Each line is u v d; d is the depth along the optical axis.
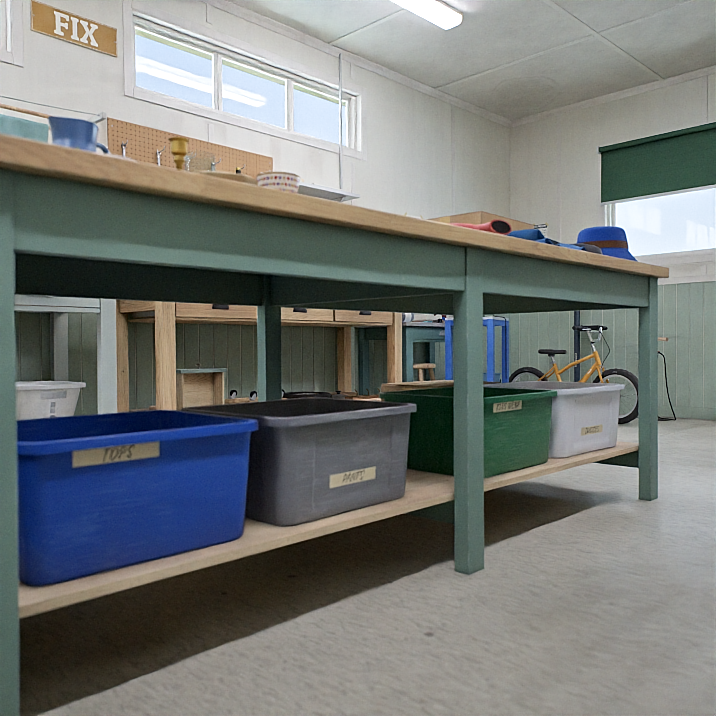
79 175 0.997
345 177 4.940
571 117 6.037
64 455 1.099
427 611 1.502
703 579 1.700
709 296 5.275
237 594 1.614
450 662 1.261
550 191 6.187
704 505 2.478
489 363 4.547
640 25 4.536
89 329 3.610
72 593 1.069
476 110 6.052
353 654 1.296
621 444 2.606
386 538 2.072
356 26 4.506
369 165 5.116
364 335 5.005
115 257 1.072
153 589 1.653
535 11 4.328
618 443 2.633
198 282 2.126
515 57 5.009
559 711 1.092
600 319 5.877
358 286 2.021
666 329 5.500
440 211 5.728
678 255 5.462
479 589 1.635
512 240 1.814
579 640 1.352
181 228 1.154
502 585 1.662
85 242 1.038
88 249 1.041
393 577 1.723
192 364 4.049
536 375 5.440
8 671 0.960
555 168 6.150
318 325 4.456
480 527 1.770
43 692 1.166
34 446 1.058
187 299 2.099
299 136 4.621
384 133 5.231
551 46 4.833
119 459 1.163
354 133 5.065
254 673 1.224
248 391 4.338
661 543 2.007
